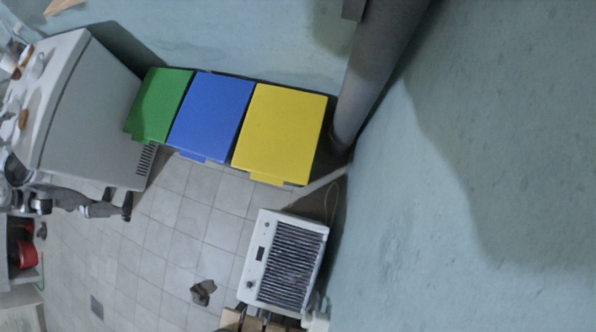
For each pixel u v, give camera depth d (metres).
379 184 0.496
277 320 1.112
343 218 0.868
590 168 0.053
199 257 1.176
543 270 0.072
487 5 0.157
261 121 0.850
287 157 0.826
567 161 0.071
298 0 0.480
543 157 0.092
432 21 0.334
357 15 0.337
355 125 0.799
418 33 0.416
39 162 0.474
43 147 0.483
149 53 0.872
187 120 0.858
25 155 0.413
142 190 1.187
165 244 1.188
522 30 0.109
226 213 1.217
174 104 0.873
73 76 0.537
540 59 0.093
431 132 0.286
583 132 0.059
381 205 0.438
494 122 0.152
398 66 0.561
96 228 1.201
